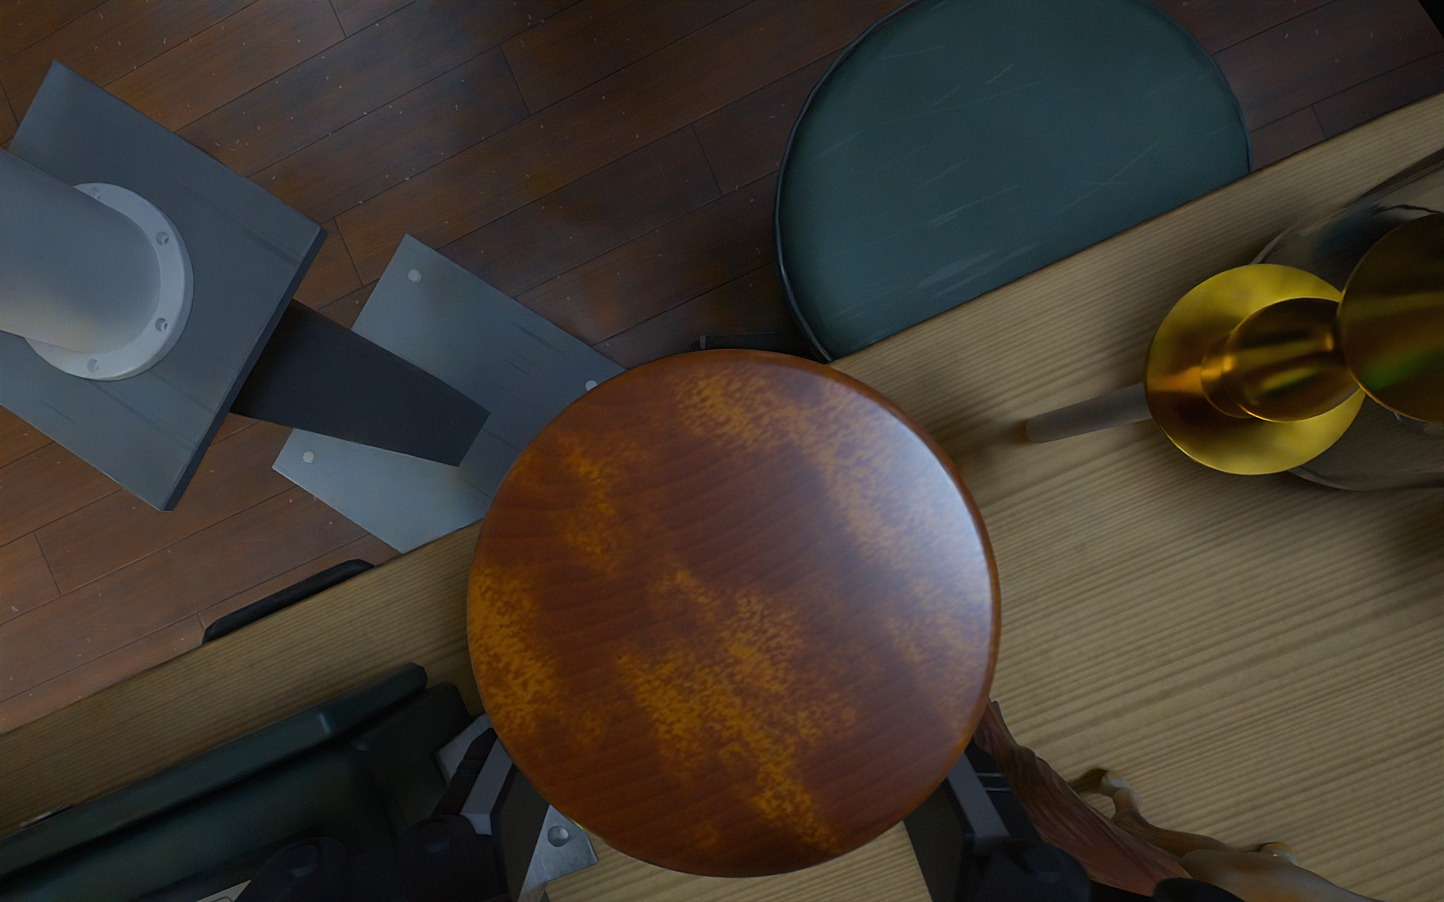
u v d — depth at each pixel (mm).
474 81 1085
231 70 1123
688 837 120
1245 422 174
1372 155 270
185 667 329
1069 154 504
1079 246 507
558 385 1079
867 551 115
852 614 116
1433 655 275
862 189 524
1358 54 959
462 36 1084
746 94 1045
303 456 1115
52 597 1194
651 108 1060
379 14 1096
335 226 1117
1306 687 281
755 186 1049
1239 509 280
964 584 114
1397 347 122
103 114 466
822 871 303
